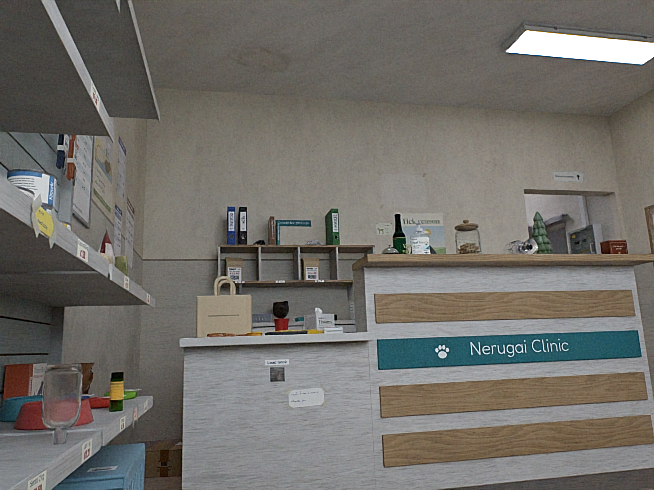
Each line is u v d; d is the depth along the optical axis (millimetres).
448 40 3790
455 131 4805
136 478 1502
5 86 904
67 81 896
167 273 4029
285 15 3435
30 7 703
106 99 1819
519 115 4985
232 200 4248
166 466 2975
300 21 3504
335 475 2110
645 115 4738
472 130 4845
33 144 1599
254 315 3800
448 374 2291
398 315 2285
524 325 2413
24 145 1525
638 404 2453
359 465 2137
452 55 3990
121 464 1402
